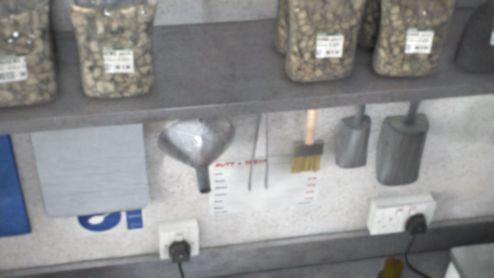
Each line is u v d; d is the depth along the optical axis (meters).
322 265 1.697
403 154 1.451
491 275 1.527
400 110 1.442
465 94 1.117
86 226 1.492
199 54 1.136
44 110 1.007
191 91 1.058
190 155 1.286
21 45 0.953
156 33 1.179
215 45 1.159
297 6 1.014
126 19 0.974
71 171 1.357
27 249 1.507
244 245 1.616
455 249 1.580
